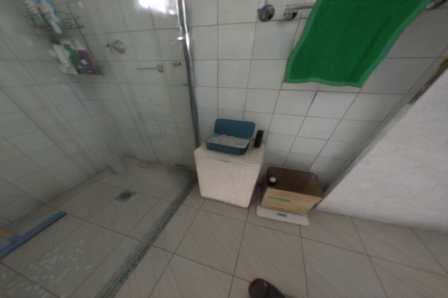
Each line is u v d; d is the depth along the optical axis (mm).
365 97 631
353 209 891
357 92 629
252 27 590
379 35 461
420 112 492
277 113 788
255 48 632
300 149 890
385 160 634
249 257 745
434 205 732
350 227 886
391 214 844
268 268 704
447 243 806
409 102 498
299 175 967
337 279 668
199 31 651
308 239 824
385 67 554
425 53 503
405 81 563
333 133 770
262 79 702
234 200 972
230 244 800
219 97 824
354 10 435
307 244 800
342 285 650
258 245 795
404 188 706
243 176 782
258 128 880
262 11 514
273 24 567
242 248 782
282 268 704
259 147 844
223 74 739
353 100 652
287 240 818
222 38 643
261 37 602
